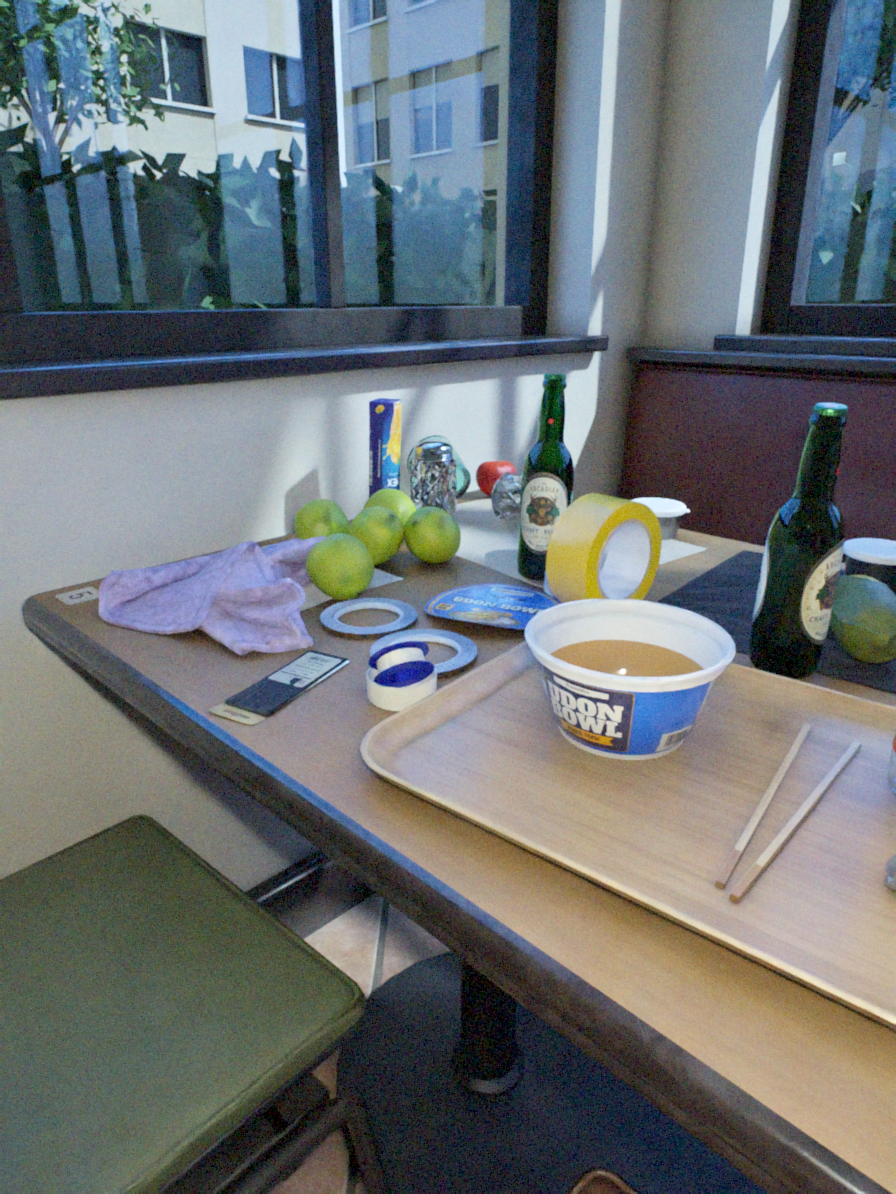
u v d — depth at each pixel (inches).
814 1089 12.68
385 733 22.14
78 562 37.42
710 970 14.92
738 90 56.01
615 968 14.98
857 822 18.83
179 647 28.84
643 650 24.45
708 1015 13.99
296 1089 25.29
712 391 59.92
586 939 15.65
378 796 20.17
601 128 55.86
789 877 17.06
